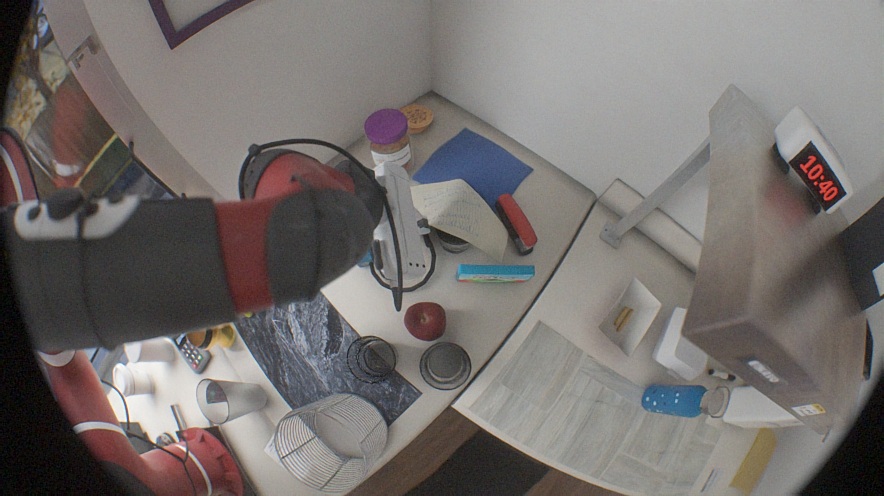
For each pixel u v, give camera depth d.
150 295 0.063
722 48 0.275
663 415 0.348
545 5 0.458
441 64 0.780
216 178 0.422
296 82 0.481
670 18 0.314
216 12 0.252
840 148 0.144
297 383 0.378
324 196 0.177
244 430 0.277
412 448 0.884
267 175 0.217
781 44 0.183
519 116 0.715
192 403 0.265
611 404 0.385
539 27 0.502
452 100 0.861
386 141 0.567
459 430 0.964
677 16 0.303
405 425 0.363
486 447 0.905
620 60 0.432
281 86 0.456
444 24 0.662
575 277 0.559
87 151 1.343
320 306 0.482
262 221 0.130
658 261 0.583
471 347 0.466
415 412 0.381
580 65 0.500
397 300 0.324
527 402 0.401
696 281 0.161
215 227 0.104
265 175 0.218
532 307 0.520
